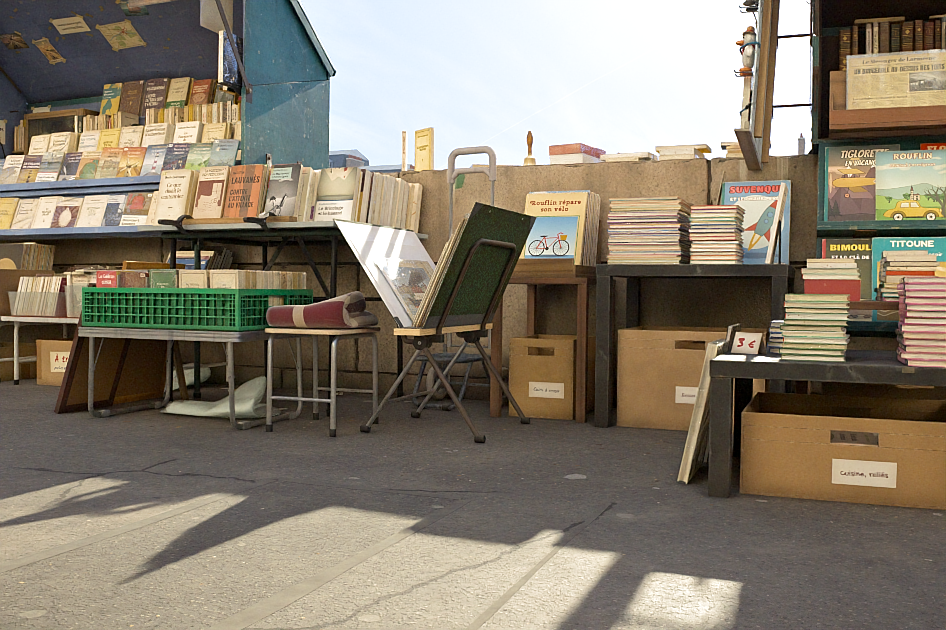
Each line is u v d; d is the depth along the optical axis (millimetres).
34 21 4501
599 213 3210
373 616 1142
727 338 2162
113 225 3819
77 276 3636
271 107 3875
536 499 1802
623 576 1314
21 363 3992
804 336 1822
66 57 4673
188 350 3974
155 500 1749
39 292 3707
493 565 1363
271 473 2026
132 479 1938
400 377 2578
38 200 4047
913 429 1739
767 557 1410
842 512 1704
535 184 3354
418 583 1274
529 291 3306
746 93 2711
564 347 2930
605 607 1183
